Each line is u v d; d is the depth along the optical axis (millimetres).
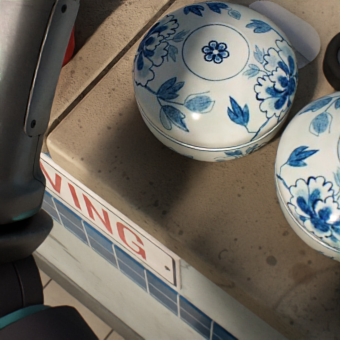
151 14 777
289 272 645
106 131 716
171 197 682
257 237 660
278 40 647
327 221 575
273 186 681
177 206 678
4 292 413
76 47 761
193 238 663
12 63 385
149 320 1184
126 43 764
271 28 653
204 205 677
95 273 1197
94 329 1475
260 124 621
